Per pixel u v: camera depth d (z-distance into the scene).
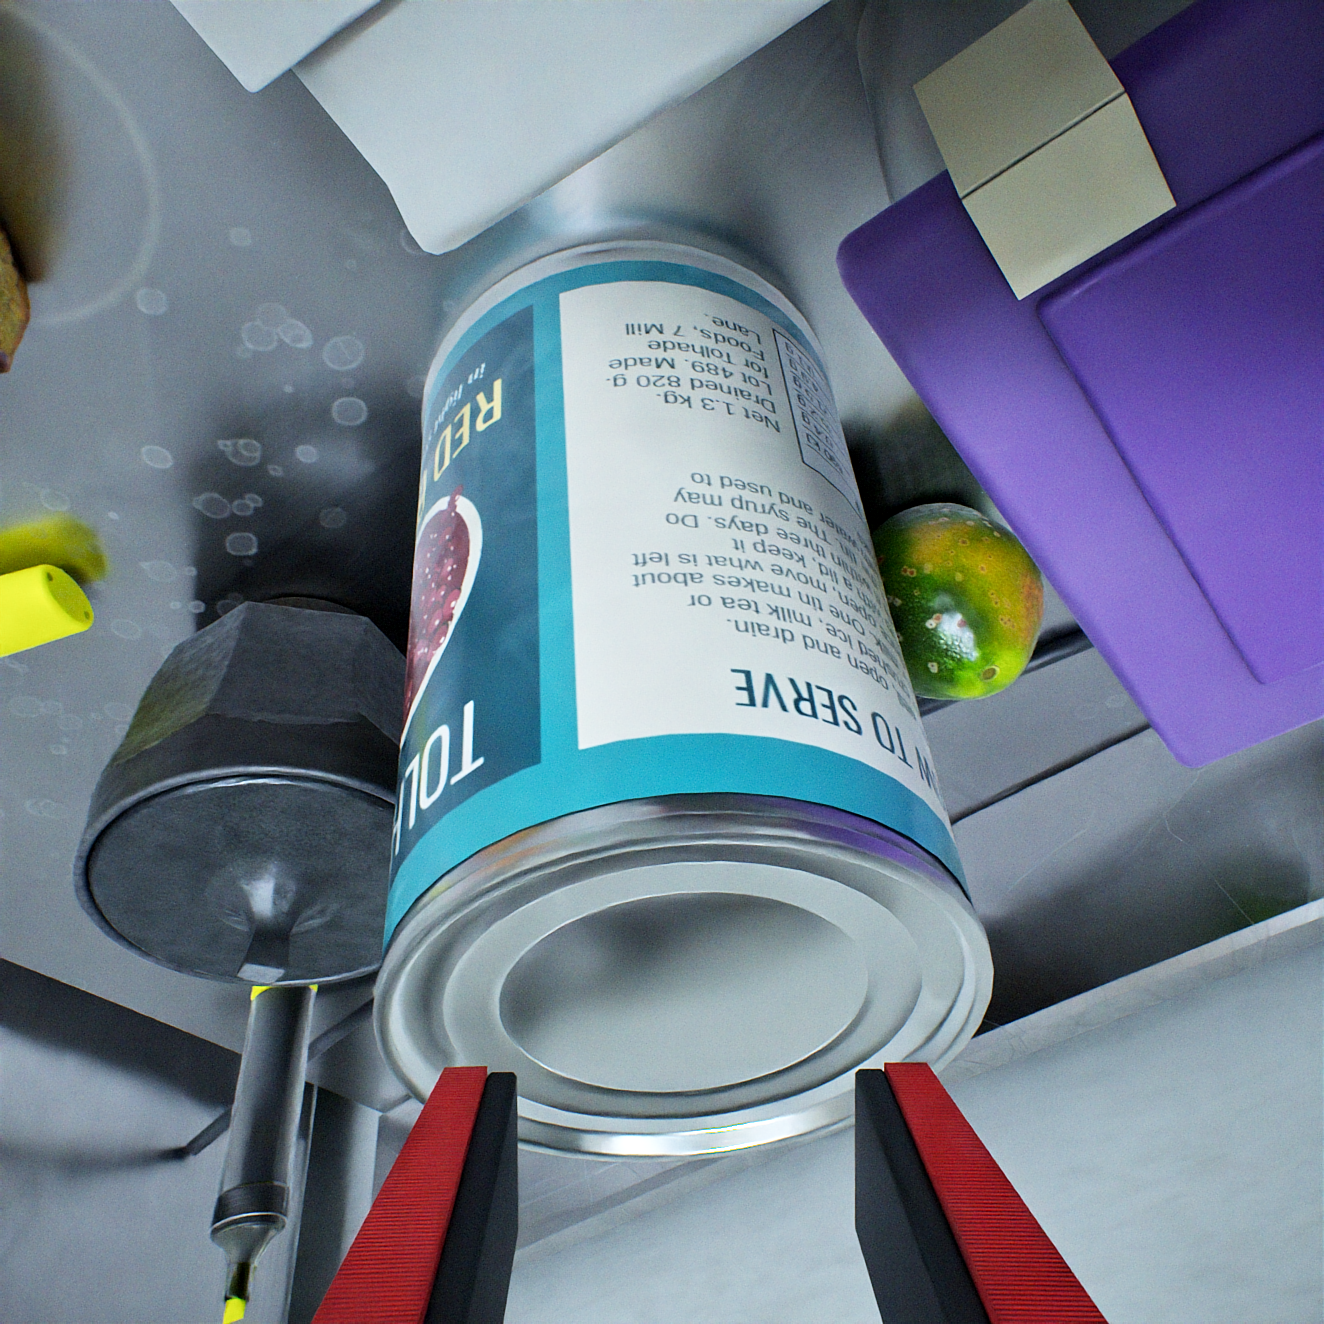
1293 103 0.196
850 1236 0.461
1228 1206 0.394
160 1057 0.555
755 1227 0.485
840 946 0.229
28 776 0.431
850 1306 0.449
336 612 0.385
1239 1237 0.389
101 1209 0.508
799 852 0.211
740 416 0.278
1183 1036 0.425
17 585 0.361
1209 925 0.405
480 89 0.095
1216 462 0.236
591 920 0.219
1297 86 0.194
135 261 0.314
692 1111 0.267
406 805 0.240
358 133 0.097
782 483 0.268
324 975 0.375
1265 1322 0.375
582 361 0.287
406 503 0.366
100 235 0.309
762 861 0.211
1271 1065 0.405
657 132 0.300
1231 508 0.243
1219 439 0.232
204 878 0.337
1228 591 0.258
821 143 0.305
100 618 0.388
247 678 0.341
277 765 0.316
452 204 0.100
